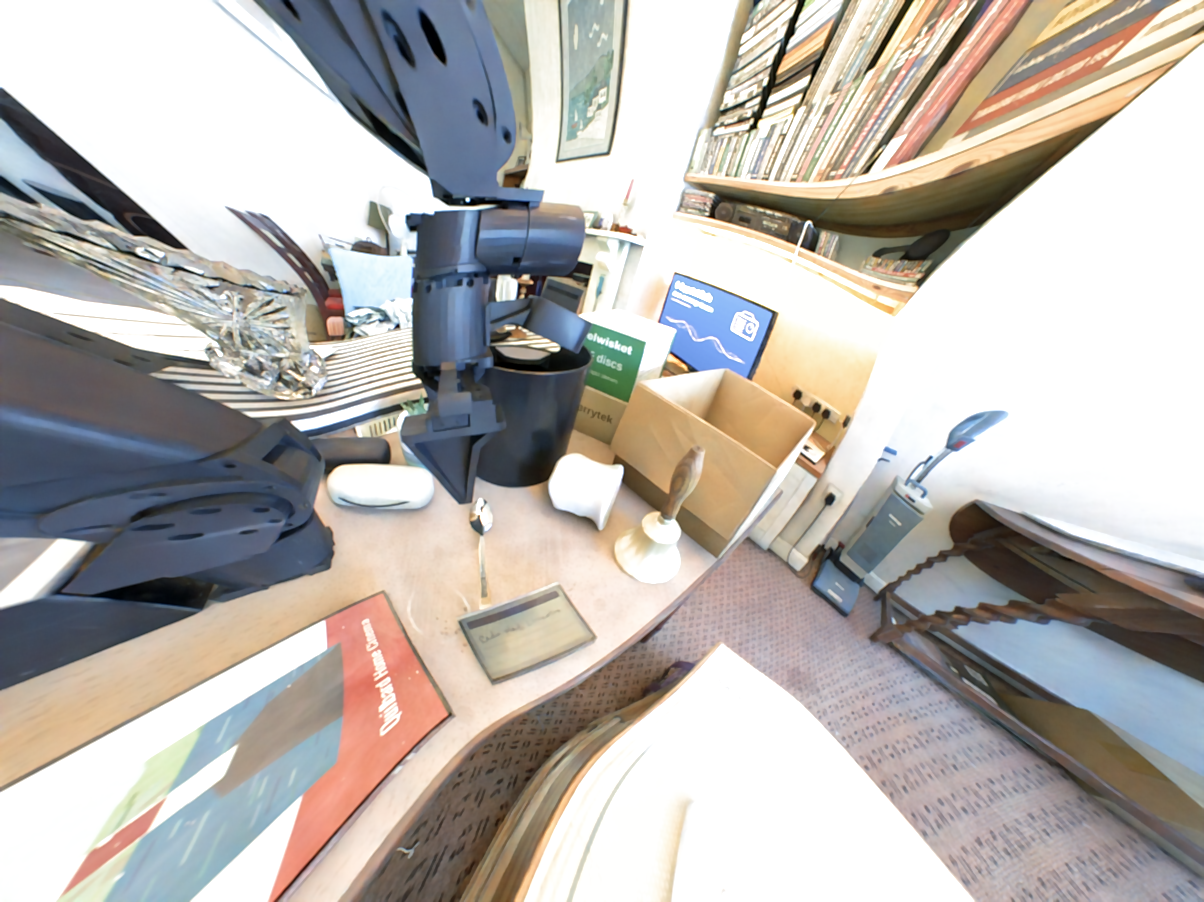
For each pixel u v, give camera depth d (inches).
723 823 5.71
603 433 21.35
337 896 5.13
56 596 6.07
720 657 10.93
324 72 4.23
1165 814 33.01
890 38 31.55
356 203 76.09
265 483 6.05
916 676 37.94
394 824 5.45
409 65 3.88
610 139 49.74
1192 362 30.50
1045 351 32.88
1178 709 37.27
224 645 6.92
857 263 41.56
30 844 5.29
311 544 8.01
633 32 42.77
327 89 68.42
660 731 7.76
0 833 5.38
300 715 5.90
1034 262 26.00
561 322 8.25
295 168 69.69
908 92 29.54
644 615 12.12
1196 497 32.13
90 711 6.35
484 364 7.66
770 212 40.65
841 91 32.05
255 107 65.96
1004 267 26.63
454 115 4.12
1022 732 33.99
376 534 11.02
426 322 6.51
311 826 5.17
